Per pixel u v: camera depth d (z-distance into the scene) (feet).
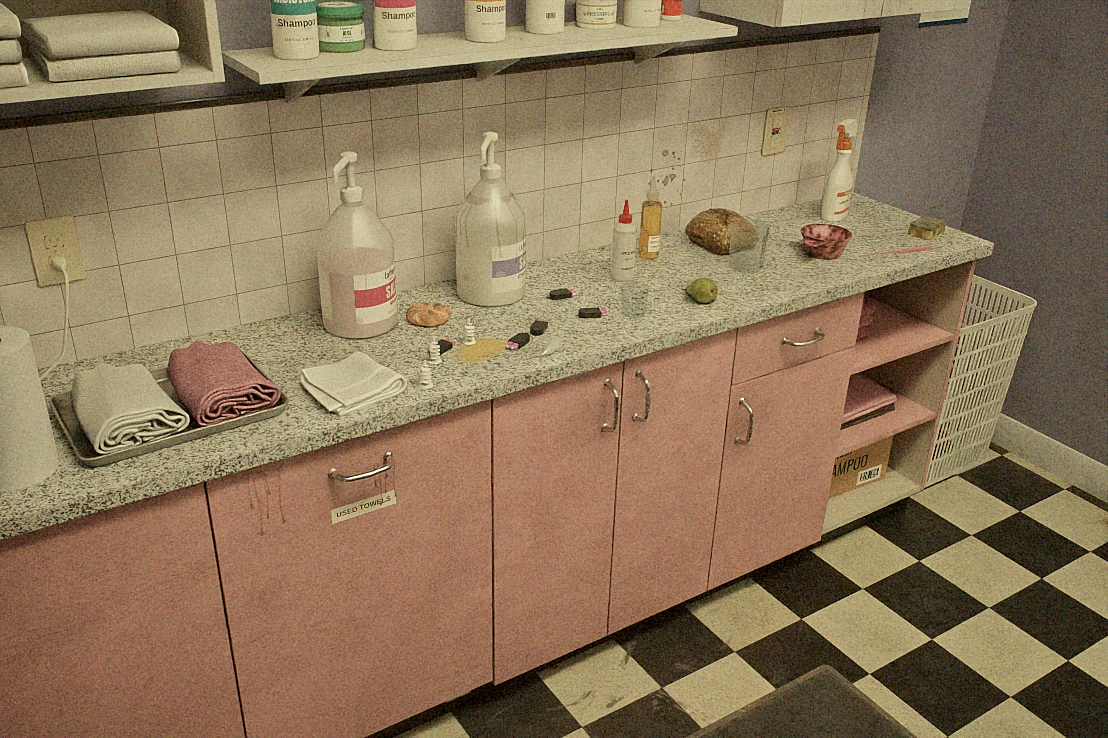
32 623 5.487
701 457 8.027
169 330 6.869
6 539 5.221
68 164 6.112
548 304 7.569
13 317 6.292
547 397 6.872
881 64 9.656
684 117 8.565
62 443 5.740
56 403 6.047
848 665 8.486
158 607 5.875
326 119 6.873
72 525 5.386
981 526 10.246
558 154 8.019
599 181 8.348
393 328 7.147
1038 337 10.929
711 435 7.984
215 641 6.191
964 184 11.137
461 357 6.782
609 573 7.984
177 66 5.464
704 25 7.601
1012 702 8.165
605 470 7.479
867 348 9.146
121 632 5.808
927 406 9.907
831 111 9.500
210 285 6.899
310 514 6.195
